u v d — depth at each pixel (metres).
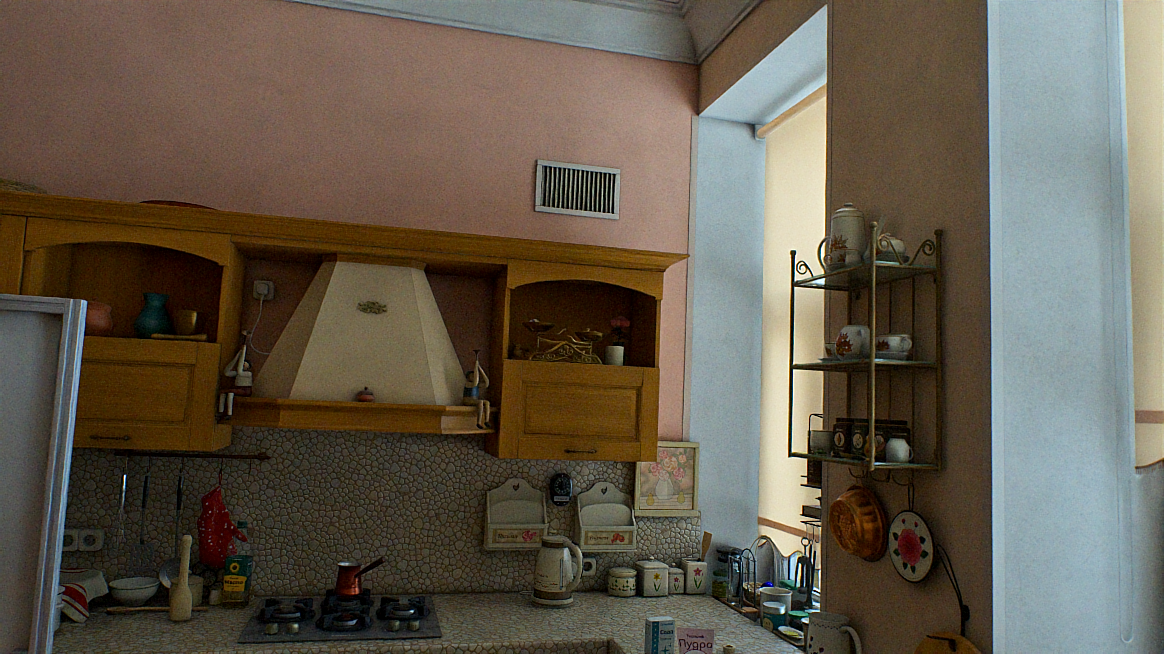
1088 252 1.746
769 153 3.445
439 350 2.763
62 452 2.034
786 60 2.865
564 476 3.121
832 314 2.314
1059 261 1.736
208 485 2.825
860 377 2.159
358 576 2.733
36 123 2.794
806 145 3.140
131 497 2.761
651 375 2.925
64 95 2.824
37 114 2.797
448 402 2.697
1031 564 1.665
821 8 2.488
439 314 2.843
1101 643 1.665
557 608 2.852
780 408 3.205
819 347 2.950
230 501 2.839
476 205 3.168
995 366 1.696
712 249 3.412
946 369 1.833
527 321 3.170
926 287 1.920
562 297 3.214
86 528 2.717
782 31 2.733
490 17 3.213
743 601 3.082
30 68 2.804
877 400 2.079
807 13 2.568
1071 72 1.783
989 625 1.652
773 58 2.853
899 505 1.964
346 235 2.672
